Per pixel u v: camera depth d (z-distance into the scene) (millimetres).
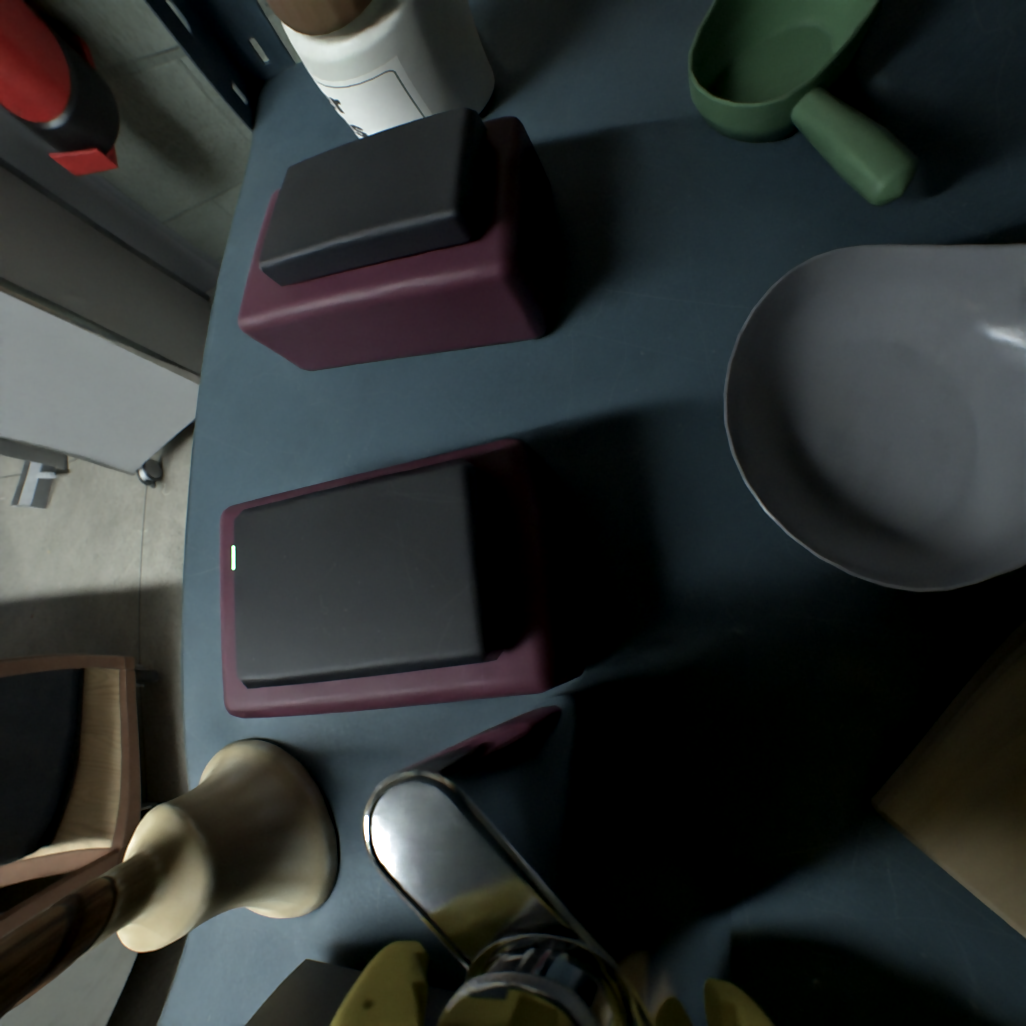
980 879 135
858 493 170
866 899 149
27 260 979
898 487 166
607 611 191
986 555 141
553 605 158
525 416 215
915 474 164
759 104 180
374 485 153
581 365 211
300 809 206
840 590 169
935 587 135
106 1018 1161
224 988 215
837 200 189
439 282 183
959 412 161
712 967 104
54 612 1686
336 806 212
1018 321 150
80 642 1610
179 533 1502
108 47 910
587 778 130
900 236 179
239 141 1005
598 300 213
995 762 137
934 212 177
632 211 216
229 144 1009
